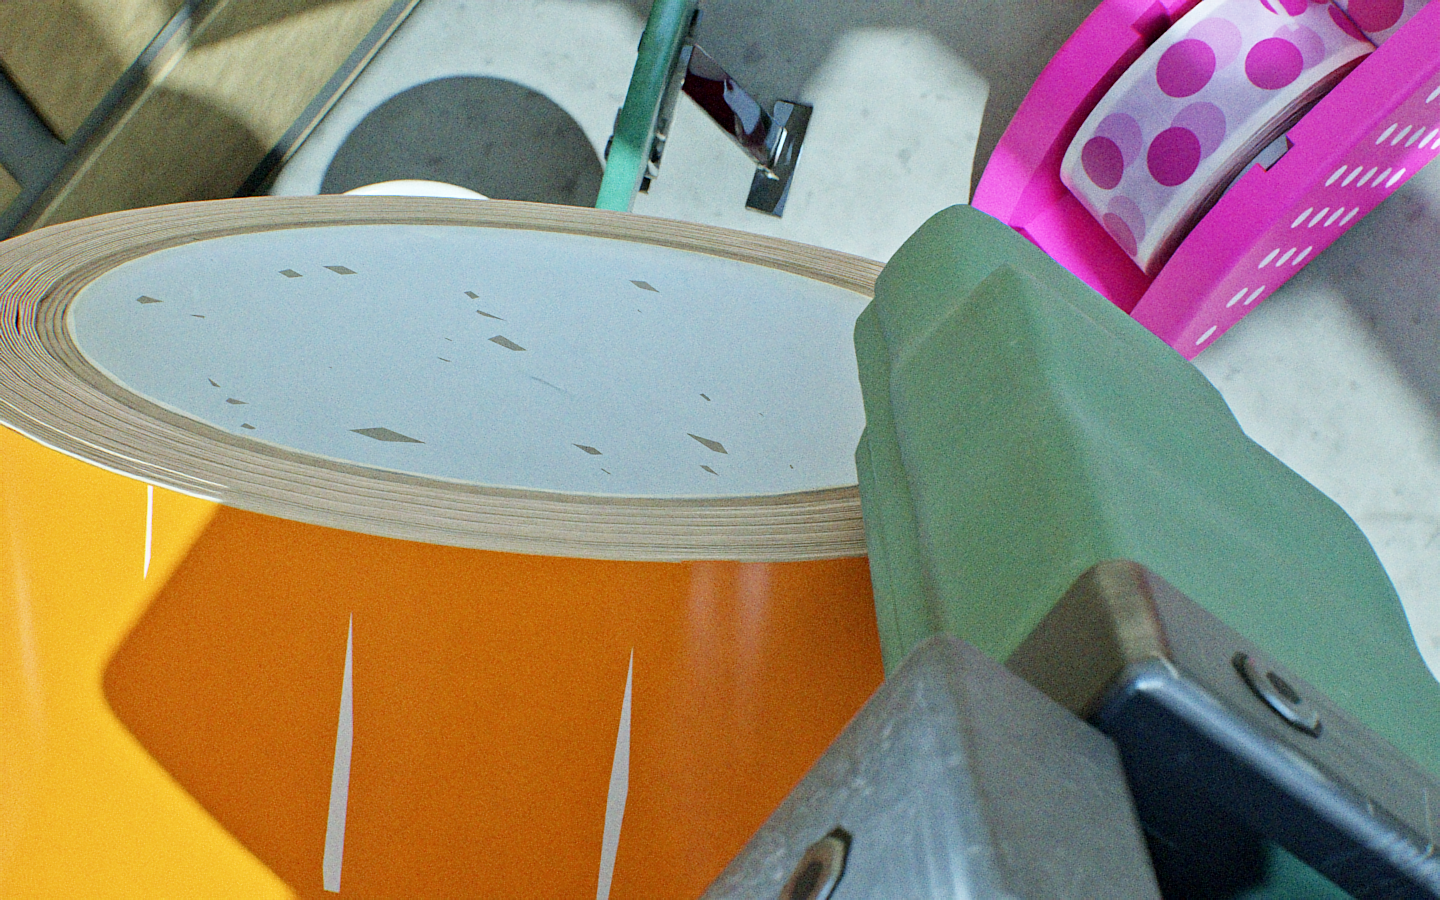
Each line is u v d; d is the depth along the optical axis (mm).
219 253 229
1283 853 103
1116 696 101
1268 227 463
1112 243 521
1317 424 513
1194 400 152
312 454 174
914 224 530
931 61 539
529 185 539
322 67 540
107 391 183
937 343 150
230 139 524
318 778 167
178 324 227
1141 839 92
